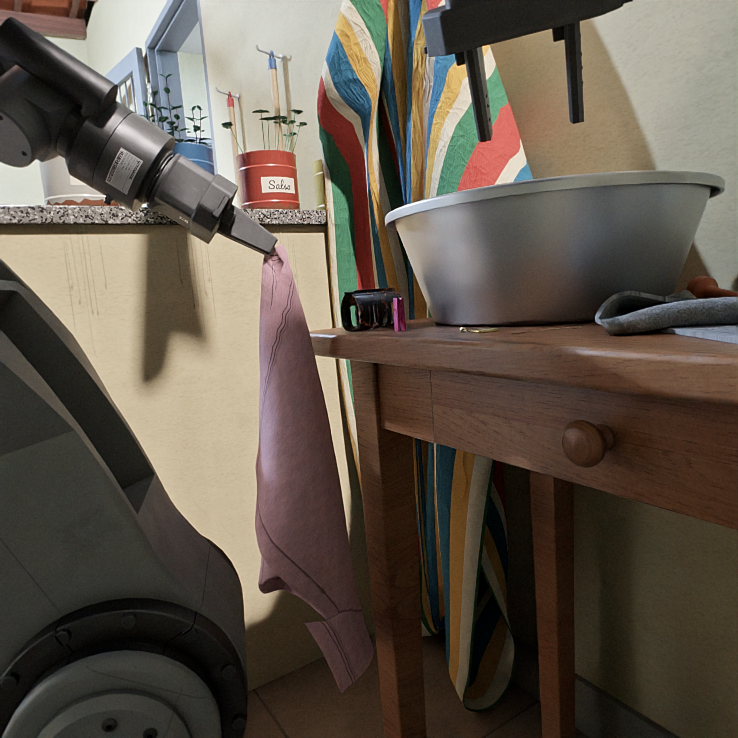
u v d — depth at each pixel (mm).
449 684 1182
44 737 284
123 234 1001
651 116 790
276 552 615
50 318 400
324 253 1223
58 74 503
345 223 1215
